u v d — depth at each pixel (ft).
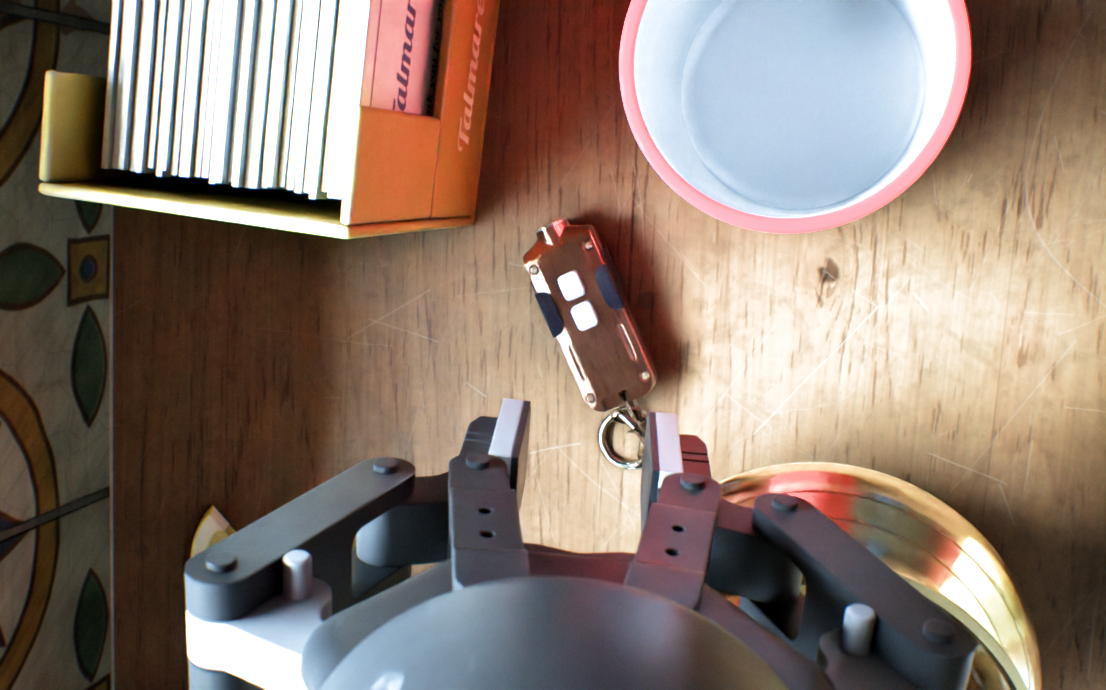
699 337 1.223
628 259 1.231
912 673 0.606
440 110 1.109
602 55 1.210
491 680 0.416
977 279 1.147
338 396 1.336
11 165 1.396
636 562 0.618
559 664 0.423
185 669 1.437
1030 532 1.165
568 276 1.189
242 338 1.357
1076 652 1.168
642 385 1.193
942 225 1.148
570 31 1.215
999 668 0.843
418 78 1.100
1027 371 1.146
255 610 0.635
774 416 1.214
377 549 0.760
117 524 1.434
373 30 0.979
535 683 0.411
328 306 1.324
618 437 1.259
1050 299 1.132
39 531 1.511
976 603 0.961
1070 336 1.132
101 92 1.055
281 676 0.608
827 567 0.676
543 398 1.275
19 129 1.404
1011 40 1.111
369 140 0.945
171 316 1.377
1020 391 1.150
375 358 1.318
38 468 1.498
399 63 1.047
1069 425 1.142
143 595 1.438
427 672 0.433
